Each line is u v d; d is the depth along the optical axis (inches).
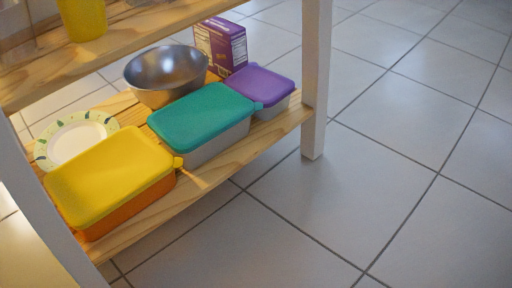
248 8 67.30
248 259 27.09
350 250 26.84
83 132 30.78
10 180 14.60
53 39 18.71
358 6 65.63
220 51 35.06
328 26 28.56
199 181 26.09
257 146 28.73
